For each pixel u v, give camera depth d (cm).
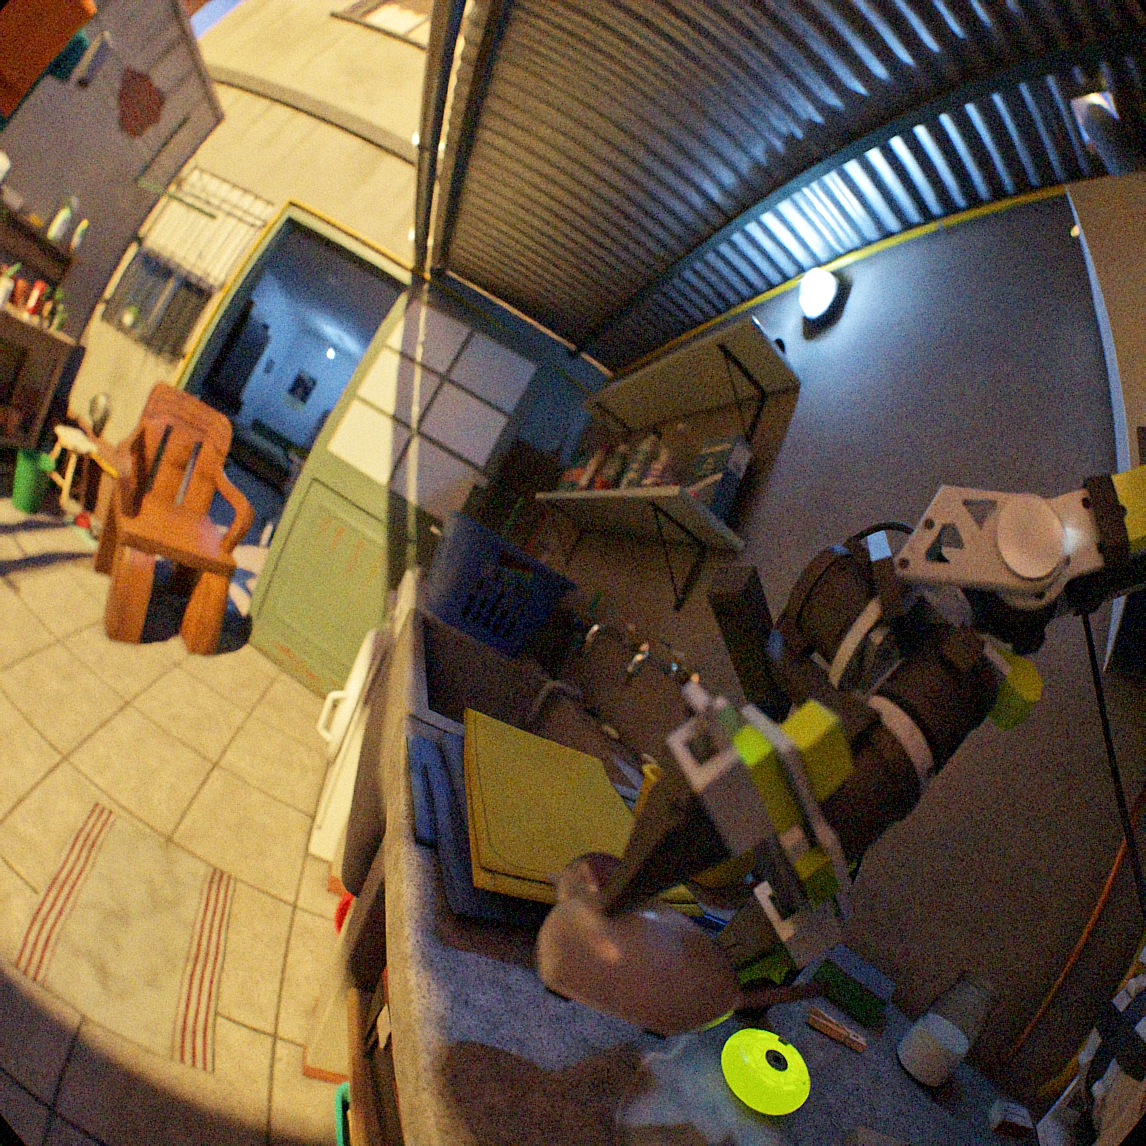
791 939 15.5
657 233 127.7
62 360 94.5
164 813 71.0
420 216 154.1
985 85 23.1
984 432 46.5
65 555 102.2
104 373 134.7
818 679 22.2
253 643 186.7
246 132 141.9
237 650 172.5
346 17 139.1
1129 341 12.3
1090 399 27.5
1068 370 31.4
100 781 58.1
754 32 47.4
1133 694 16.1
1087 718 21.5
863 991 24.5
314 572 194.1
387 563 200.2
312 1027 43.6
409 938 19.8
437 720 53.8
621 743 96.0
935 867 32.0
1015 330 42.0
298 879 90.0
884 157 58.1
